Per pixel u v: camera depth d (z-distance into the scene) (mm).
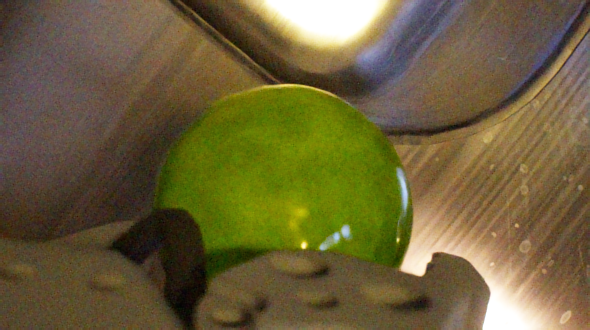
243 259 89
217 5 306
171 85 144
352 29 319
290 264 53
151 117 144
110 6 140
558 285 162
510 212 157
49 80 141
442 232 156
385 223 95
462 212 156
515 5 207
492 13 224
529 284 161
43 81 141
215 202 91
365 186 93
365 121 106
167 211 72
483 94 174
